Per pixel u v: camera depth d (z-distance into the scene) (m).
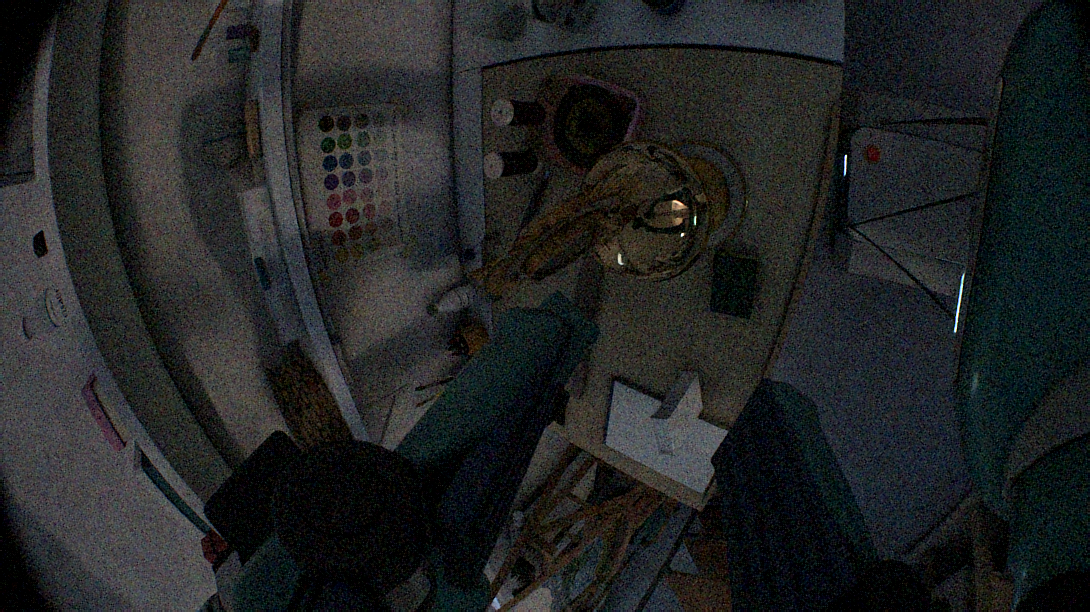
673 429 0.454
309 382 0.443
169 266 0.293
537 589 0.624
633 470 0.717
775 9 0.255
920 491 0.858
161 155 0.229
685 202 0.253
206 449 0.354
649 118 0.416
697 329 0.501
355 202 0.545
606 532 0.778
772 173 0.352
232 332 0.414
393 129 0.550
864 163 0.597
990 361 0.133
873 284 0.840
